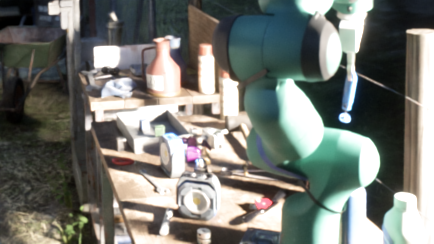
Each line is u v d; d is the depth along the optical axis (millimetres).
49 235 3676
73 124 4165
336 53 1182
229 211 1954
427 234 1883
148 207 2004
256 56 1225
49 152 4864
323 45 1170
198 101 3055
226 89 2679
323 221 1415
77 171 3986
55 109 5829
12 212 3970
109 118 3538
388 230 1468
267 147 1385
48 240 3628
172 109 3632
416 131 1861
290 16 1231
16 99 5519
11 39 6404
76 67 4348
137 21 6101
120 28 4030
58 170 4539
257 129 1280
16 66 5888
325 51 1169
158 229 1871
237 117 2557
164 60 3072
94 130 2676
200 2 4162
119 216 3441
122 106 3041
